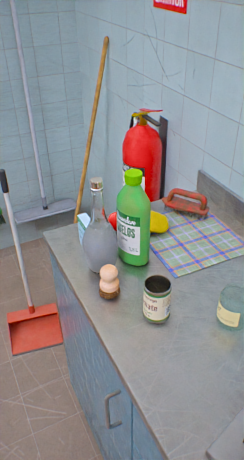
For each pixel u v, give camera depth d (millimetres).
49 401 1739
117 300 1001
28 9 1945
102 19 1796
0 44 1969
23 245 2637
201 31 1212
